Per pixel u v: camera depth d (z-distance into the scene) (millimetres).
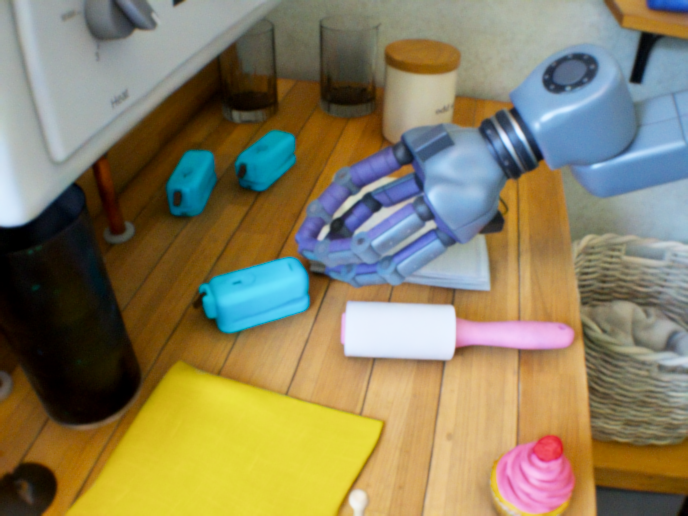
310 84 1078
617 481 1033
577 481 448
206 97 996
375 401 513
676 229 1115
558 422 495
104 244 685
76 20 239
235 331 578
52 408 461
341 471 451
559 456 389
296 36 1047
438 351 526
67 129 250
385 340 523
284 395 512
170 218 729
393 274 514
